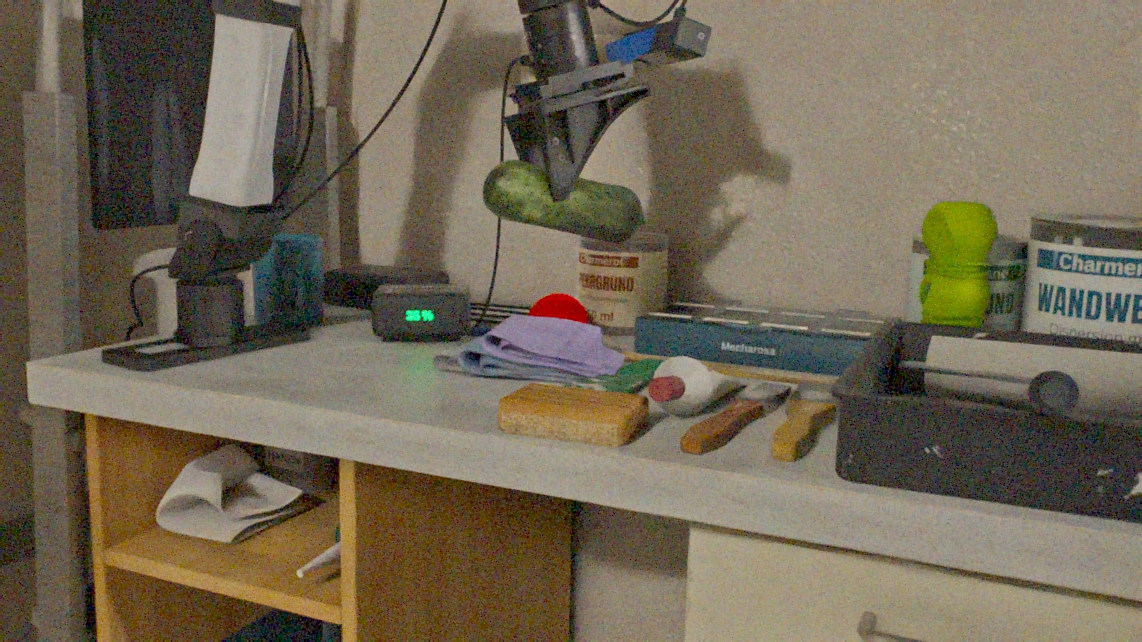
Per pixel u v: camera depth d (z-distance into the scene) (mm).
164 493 1134
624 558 1364
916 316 1061
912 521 663
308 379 944
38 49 993
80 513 1070
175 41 1136
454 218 1395
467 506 1107
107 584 1075
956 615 701
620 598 1375
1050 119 1084
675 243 1272
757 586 757
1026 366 869
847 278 1193
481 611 1158
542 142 888
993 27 1093
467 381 950
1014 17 1084
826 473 713
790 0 1174
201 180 989
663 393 790
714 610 774
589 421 764
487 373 951
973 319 966
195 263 994
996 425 651
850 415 685
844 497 679
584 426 765
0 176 1204
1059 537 629
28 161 1017
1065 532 627
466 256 1396
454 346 1103
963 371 817
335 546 1007
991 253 1011
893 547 671
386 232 1443
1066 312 947
